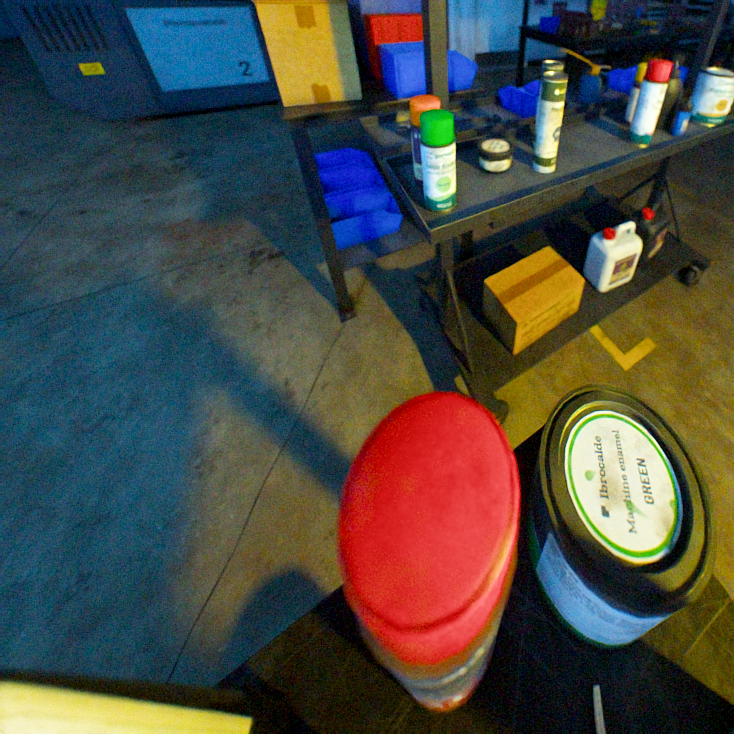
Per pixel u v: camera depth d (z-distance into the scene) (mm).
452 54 1209
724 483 1034
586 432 245
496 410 1005
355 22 1508
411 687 147
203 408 1145
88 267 1633
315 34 1008
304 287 1588
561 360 1341
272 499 960
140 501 945
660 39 3485
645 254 1470
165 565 848
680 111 1020
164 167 2428
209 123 3099
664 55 3707
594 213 1850
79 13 2419
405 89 1176
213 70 2953
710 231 2073
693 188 2493
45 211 1967
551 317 1191
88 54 2529
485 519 118
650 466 229
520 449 327
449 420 144
